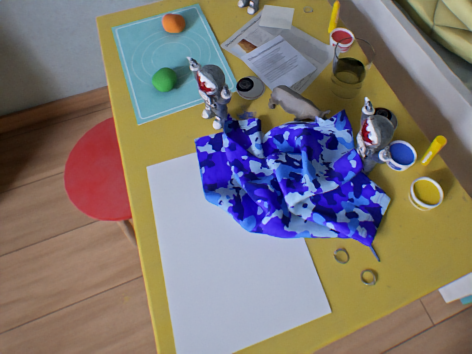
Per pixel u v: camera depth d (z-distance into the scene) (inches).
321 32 33.14
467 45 31.72
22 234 42.59
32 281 39.81
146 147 26.43
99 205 32.73
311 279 21.56
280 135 26.72
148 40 32.29
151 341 36.81
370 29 36.90
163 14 34.19
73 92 50.18
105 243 42.11
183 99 28.74
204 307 20.70
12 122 49.36
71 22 42.14
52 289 39.38
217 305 20.76
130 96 28.86
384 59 36.13
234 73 30.37
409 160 25.19
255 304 20.80
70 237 42.45
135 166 25.58
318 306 20.77
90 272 40.36
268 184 23.55
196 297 20.98
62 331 37.23
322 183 23.06
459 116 28.62
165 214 23.66
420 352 36.48
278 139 26.64
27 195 45.23
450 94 28.83
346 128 26.37
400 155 25.42
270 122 27.71
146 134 27.03
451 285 36.93
